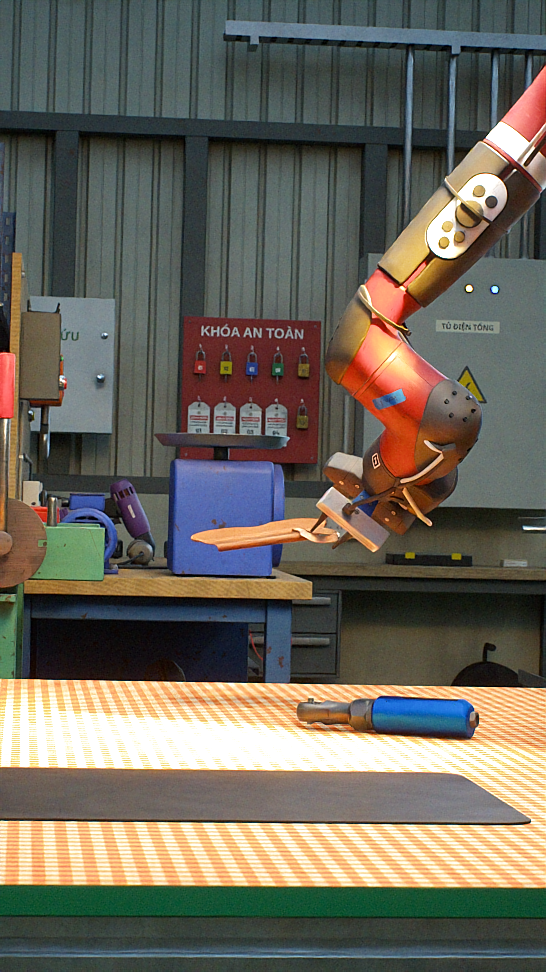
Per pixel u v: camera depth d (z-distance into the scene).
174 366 7.609
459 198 2.397
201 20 7.623
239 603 4.238
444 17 7.711
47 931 1.497
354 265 7.671
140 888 1.495
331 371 2.447
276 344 7.531
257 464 4.321
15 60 7.578
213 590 4.193
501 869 1.598
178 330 7.610
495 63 7.534
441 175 7.702
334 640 7.234
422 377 2.428
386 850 1.671
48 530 3.424
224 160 7.641
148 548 4.856
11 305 4.157
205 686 3.100
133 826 1.759
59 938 1.500
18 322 4.158
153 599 4.221
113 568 4.337
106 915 1.492
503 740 2.485
